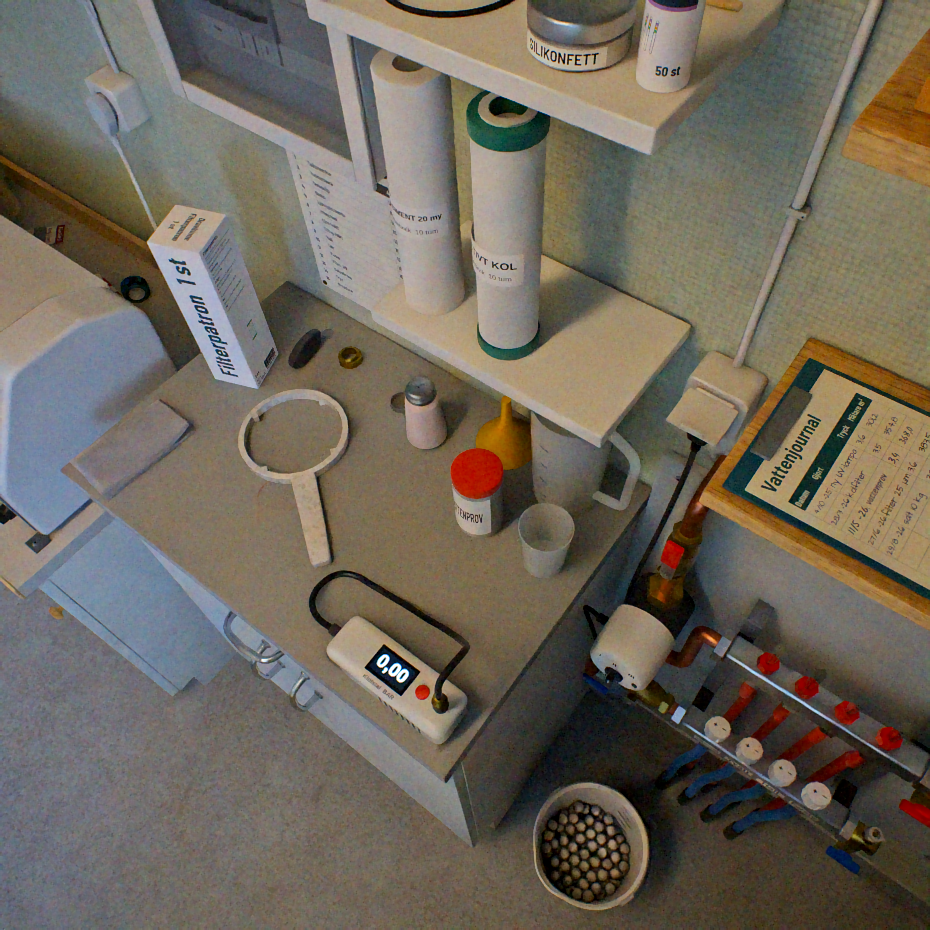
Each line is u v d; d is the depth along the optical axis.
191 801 1.683
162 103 1.130
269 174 1.084
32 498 1.166
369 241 1.039
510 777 1.407
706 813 1.574
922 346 0.644
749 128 0.603
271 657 1.043
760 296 0.695
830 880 1.555
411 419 1.038
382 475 1.067
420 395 1.001
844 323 0.674
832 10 0.513
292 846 1.627
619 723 1.733
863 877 1.552
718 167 0.643
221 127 1.076
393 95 0.604
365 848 1.619
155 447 1.100
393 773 1.434
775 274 0.672
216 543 1.021
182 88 0.874
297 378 1.166
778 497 0.609
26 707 1.809
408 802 1.663
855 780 1.160
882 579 0.573
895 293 0.625
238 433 1.115
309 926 1.549
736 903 1.540
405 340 1.176
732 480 0.620
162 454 1.093
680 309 0.781
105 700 1.810
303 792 1.683
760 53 0.559
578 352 0.767
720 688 1.320
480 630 0.941
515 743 1.243
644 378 0.746
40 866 1.629
